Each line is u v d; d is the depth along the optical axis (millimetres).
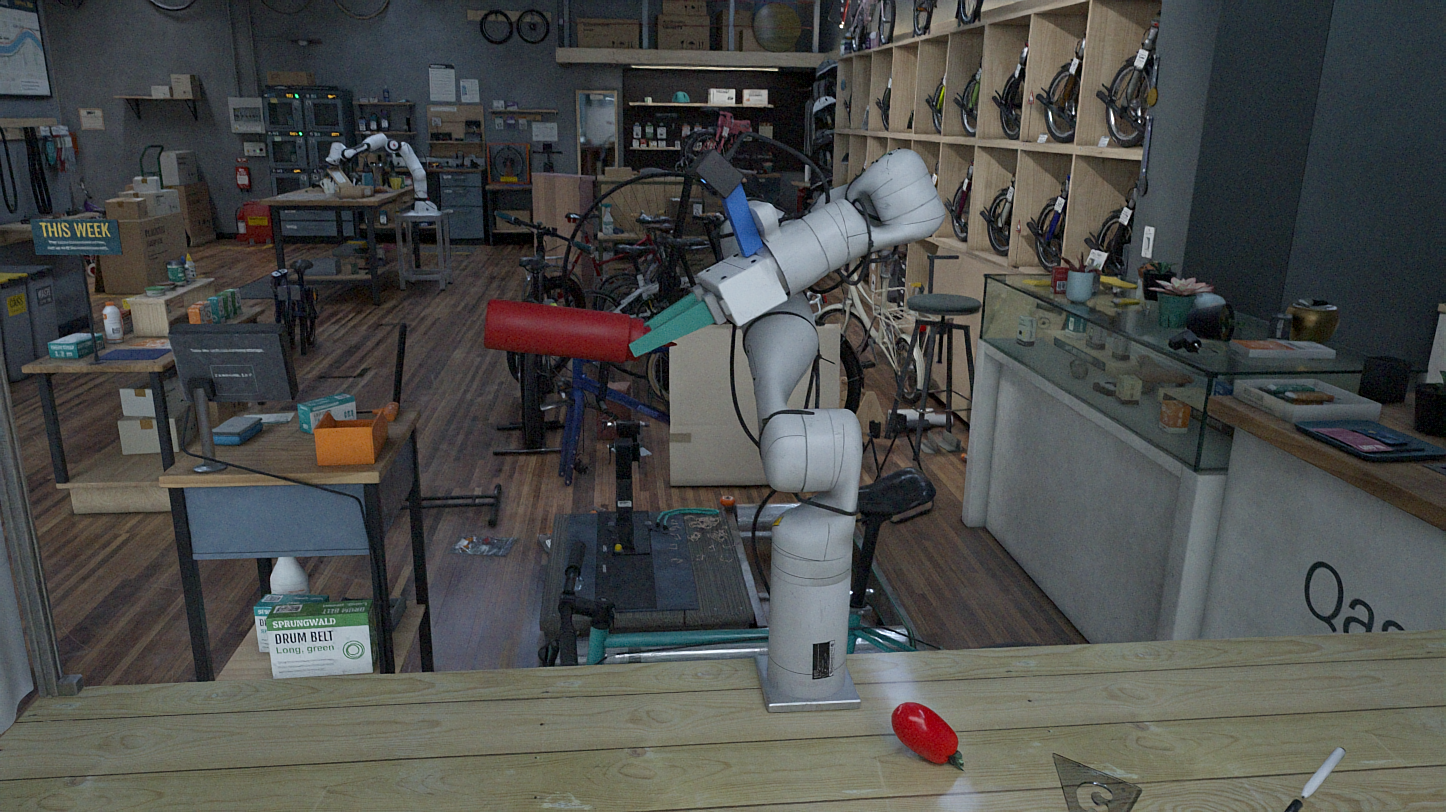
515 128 12128
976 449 3841
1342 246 3798
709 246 6925
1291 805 973
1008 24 5735
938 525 3945
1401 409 2212
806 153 11836
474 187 11732
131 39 11425
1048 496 3350
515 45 11864
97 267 8549
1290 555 2147
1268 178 3692
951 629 3144
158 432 3842
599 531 3393
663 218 7139
